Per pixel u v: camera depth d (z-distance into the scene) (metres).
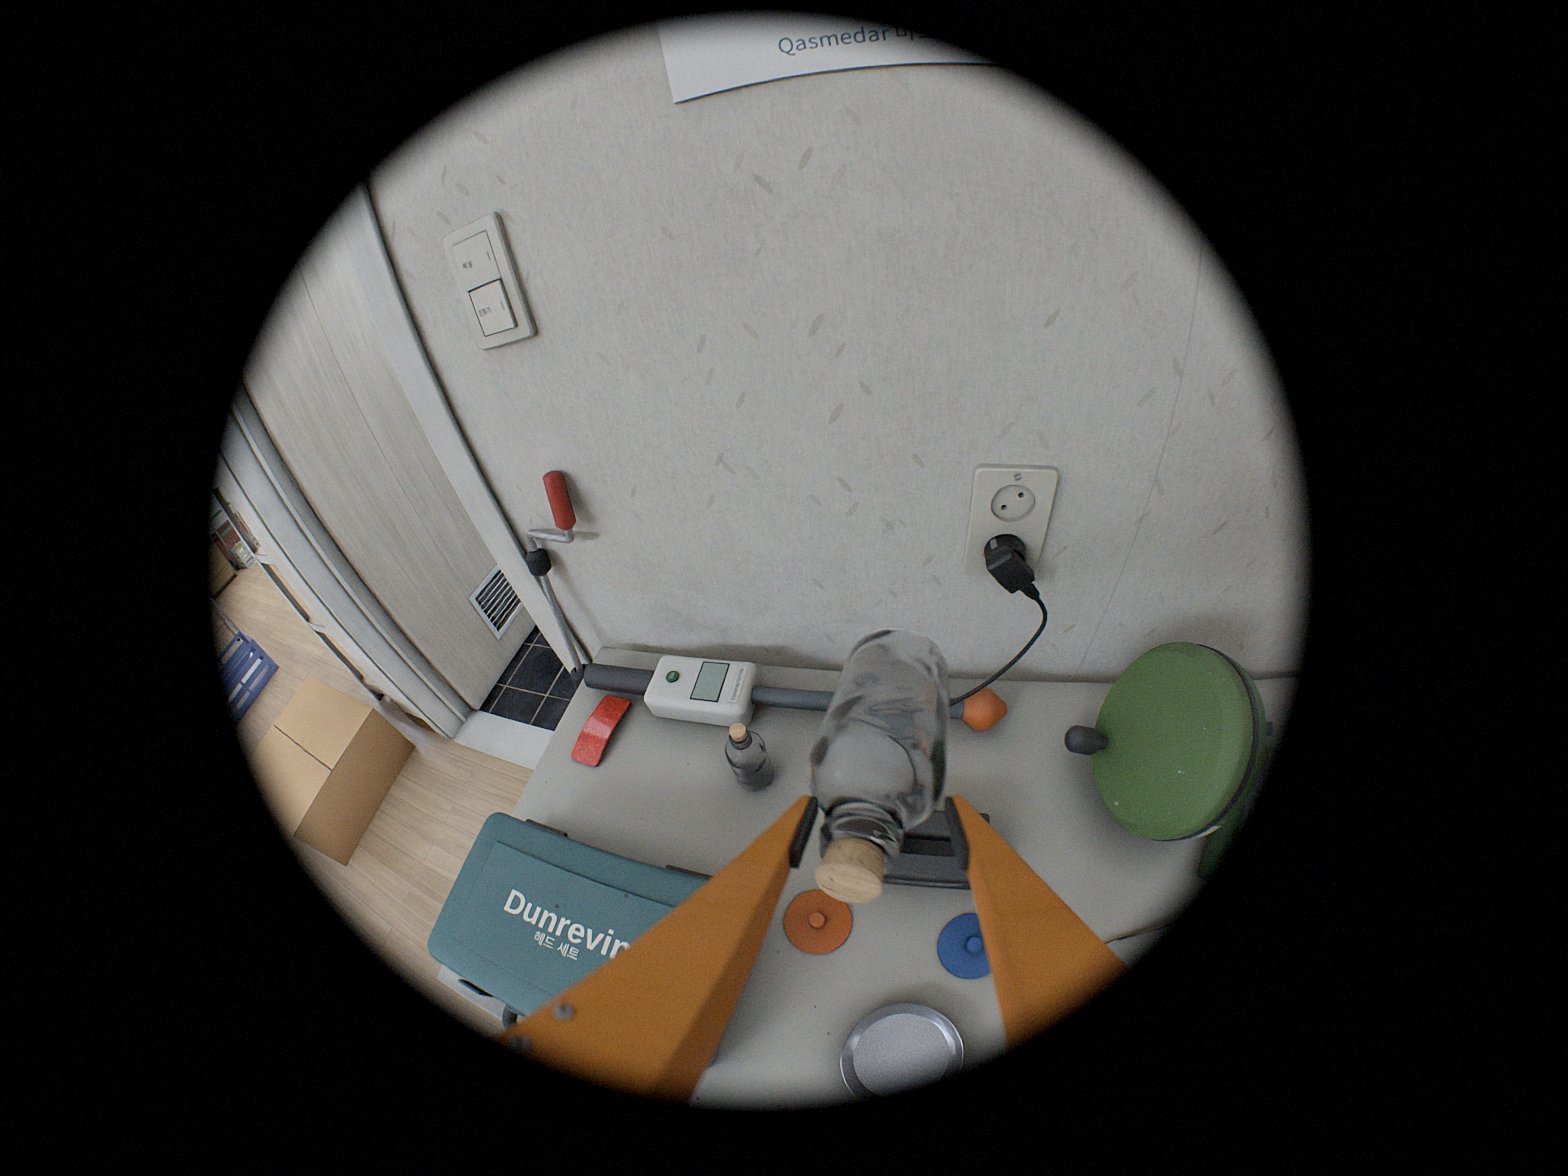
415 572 1.247
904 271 0.290
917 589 0.480
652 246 0.315
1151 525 0.359
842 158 0.248
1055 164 0.212
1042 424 0.335
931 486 0.399
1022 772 0.422
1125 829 0.316
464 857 1.082
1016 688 0.497
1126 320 0.262
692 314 0.347
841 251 0.292
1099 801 0.375
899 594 0.490
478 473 0.506
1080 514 0.375
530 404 0.437
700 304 0.340
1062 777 0.406
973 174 0.234
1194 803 0.249
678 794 0.473
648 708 0.566
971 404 0.342
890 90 0.209
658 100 0.238
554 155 0.272
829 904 0.362
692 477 0.454
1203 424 0.286
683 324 0.354
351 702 1.282
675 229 0.303
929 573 0.462
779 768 0.481
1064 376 0.305
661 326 0.359
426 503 1.274
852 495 0.425
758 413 0.393
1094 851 0.341
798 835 0.100
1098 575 0.410
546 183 0.289
